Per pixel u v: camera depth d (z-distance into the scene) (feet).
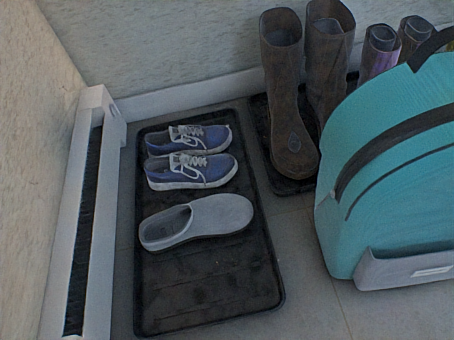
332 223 1.724
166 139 3.041
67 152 2.400
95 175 2.530
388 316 2.045
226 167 2.711
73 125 2.588
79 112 2.685
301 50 2.359
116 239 2.637
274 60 2.362
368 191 1.305
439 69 1.314
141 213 2.712
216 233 2.451
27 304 1.660
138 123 3.408
